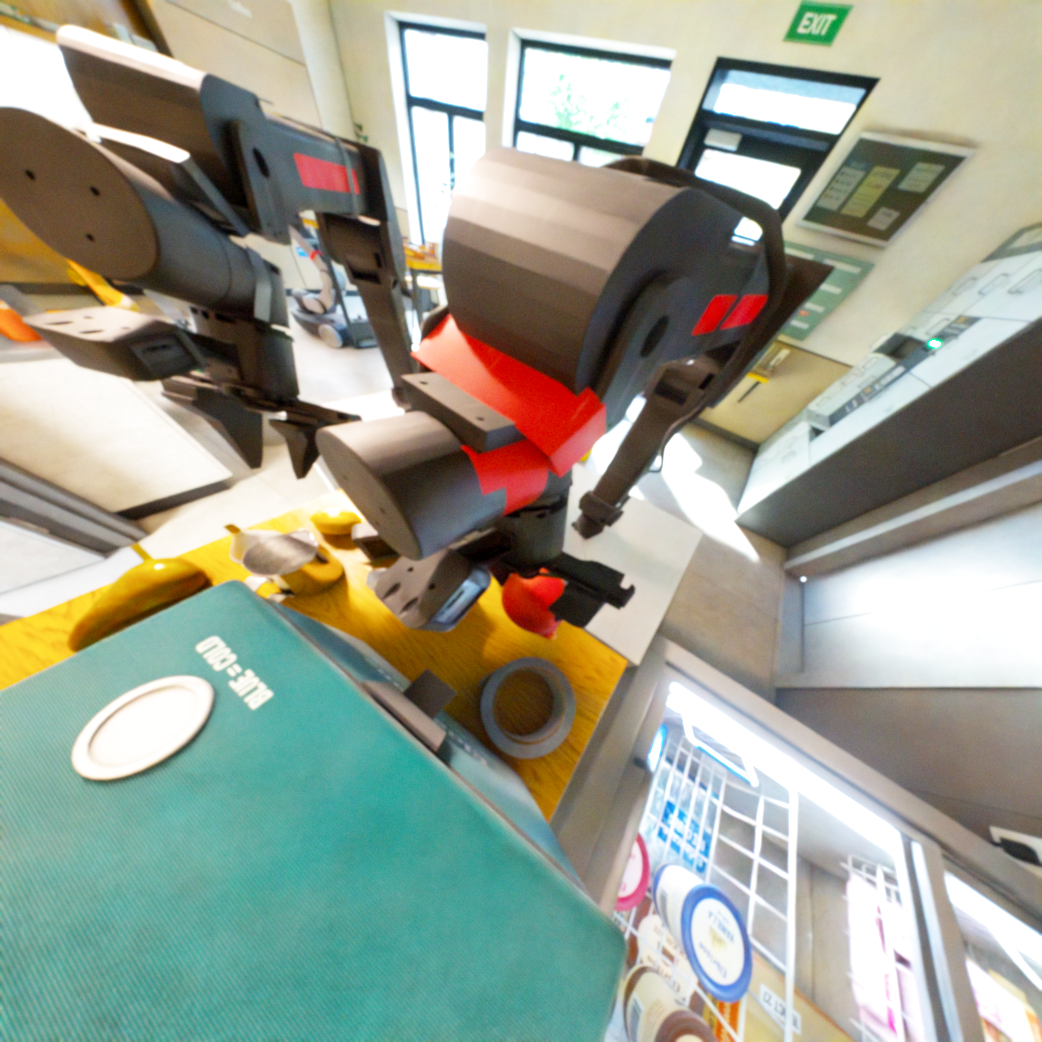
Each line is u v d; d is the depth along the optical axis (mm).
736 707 447
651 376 122
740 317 167
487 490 98
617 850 320
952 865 387
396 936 101
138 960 89
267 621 157
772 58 1683
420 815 121
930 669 901
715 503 2263
